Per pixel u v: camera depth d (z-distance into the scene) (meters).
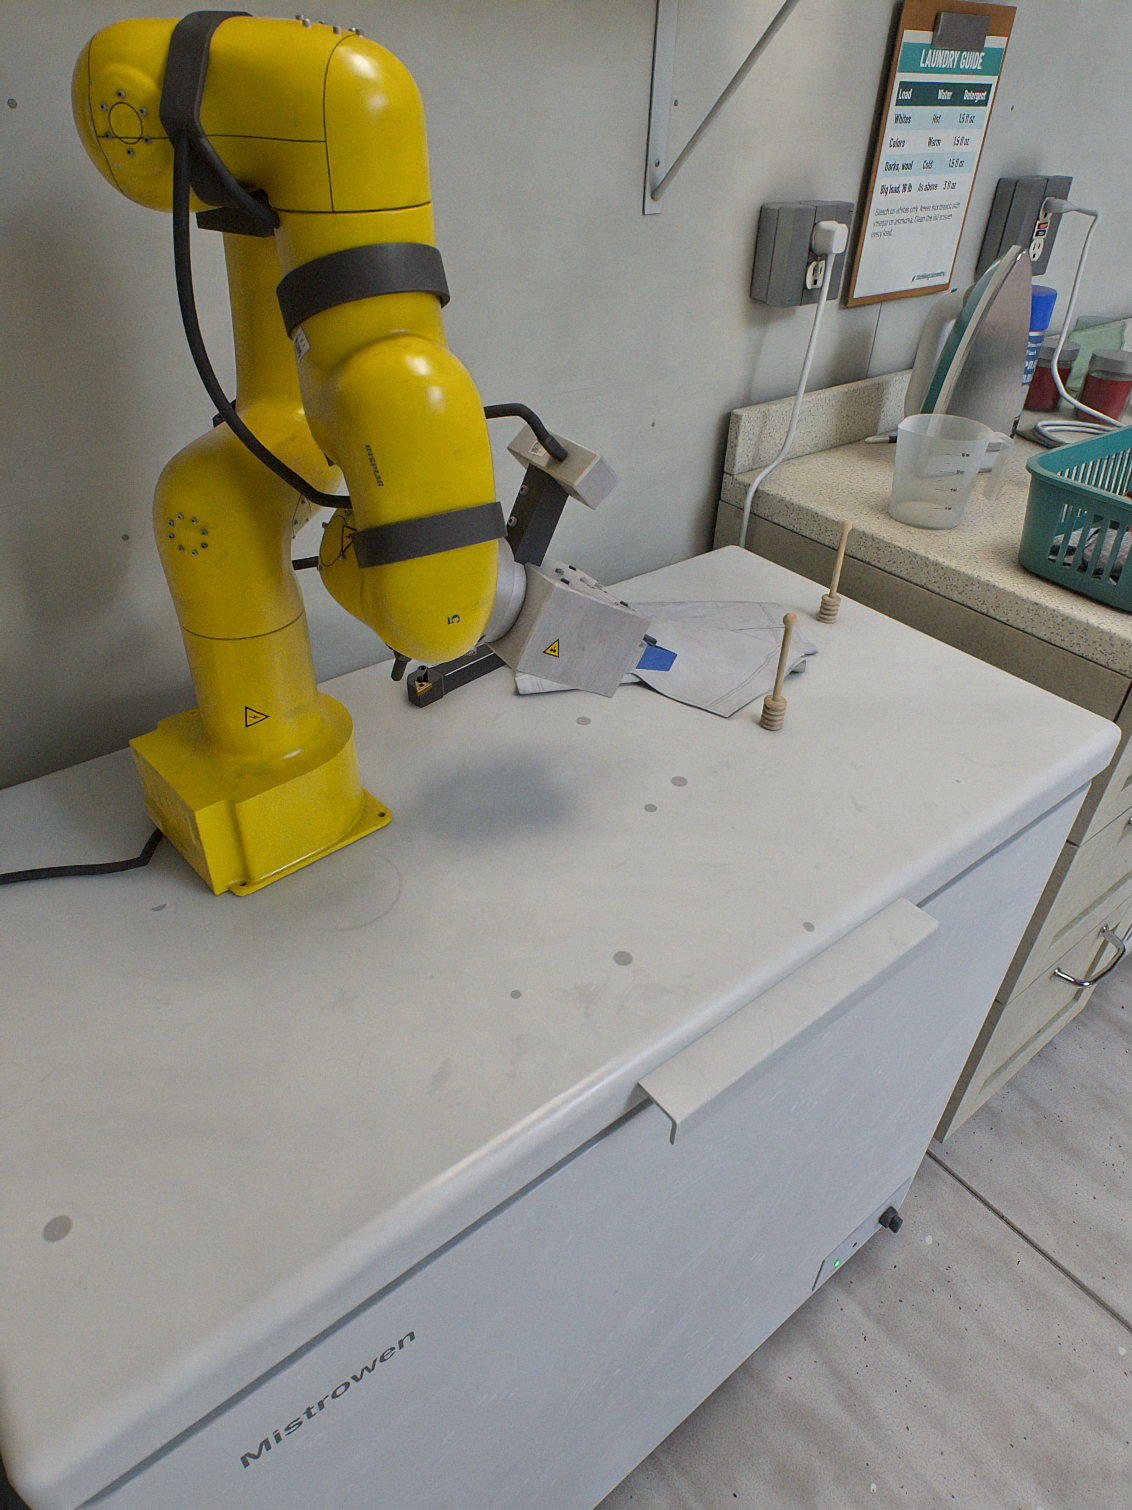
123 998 0.583
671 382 1.114
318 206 0.439
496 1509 0.819
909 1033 0.912
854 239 1.190
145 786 0.688
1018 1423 1.154
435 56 0.780
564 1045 0.565
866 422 1.333
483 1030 0.572
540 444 0.608
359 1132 0.515
